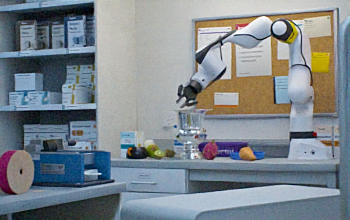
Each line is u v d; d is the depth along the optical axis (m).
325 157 3.754
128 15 4.584
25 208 2.209
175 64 4.527
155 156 3.991
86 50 4.323
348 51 0.667
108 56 4.383
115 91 4.444
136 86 4.656
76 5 4.494
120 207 2.698
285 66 4.191
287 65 4.185
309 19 4.123
